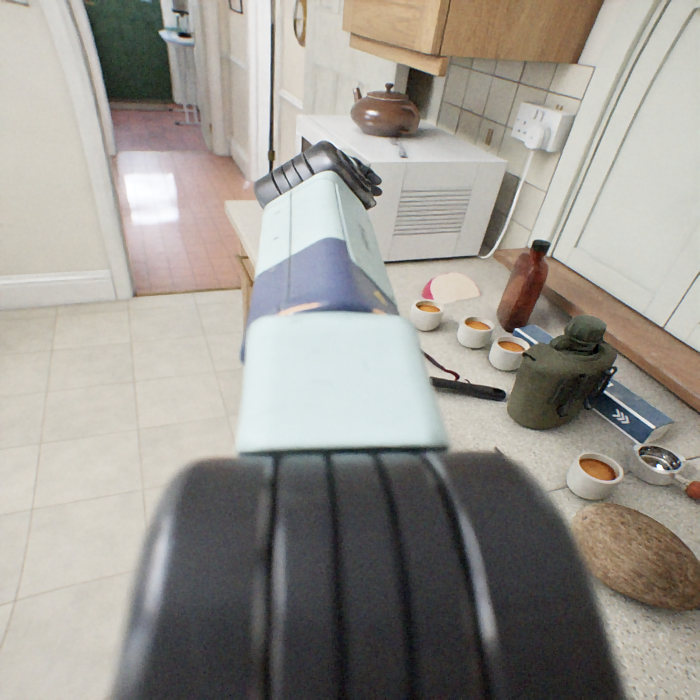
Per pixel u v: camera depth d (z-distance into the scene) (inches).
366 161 43.45
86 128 81.73
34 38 74.08
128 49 248.93
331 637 4.00
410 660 4.04
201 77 189.86
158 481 67.74
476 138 56.33
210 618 4.02
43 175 85.12
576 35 41.22
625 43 38.16
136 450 71.78
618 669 4.16
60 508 63.15
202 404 80.50
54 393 79.83
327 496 4.93
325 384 7.21
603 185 42.66
